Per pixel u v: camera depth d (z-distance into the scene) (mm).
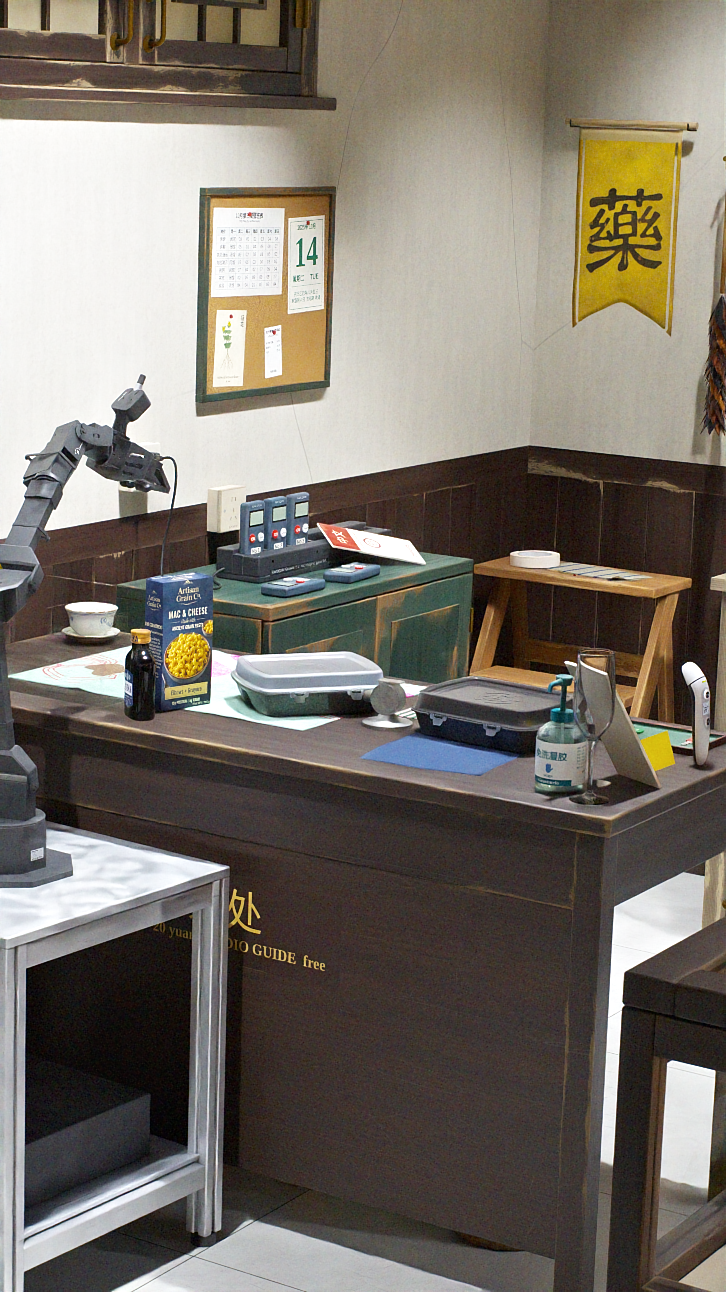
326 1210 4240
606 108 6026
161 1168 4006
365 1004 3960
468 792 3778
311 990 4010
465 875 3825
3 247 4578
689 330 5998
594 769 3934
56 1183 3886
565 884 3736
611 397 6131
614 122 5979
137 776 4126
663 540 6115
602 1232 4192
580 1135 3779
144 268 4922
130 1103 3998
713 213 5923
